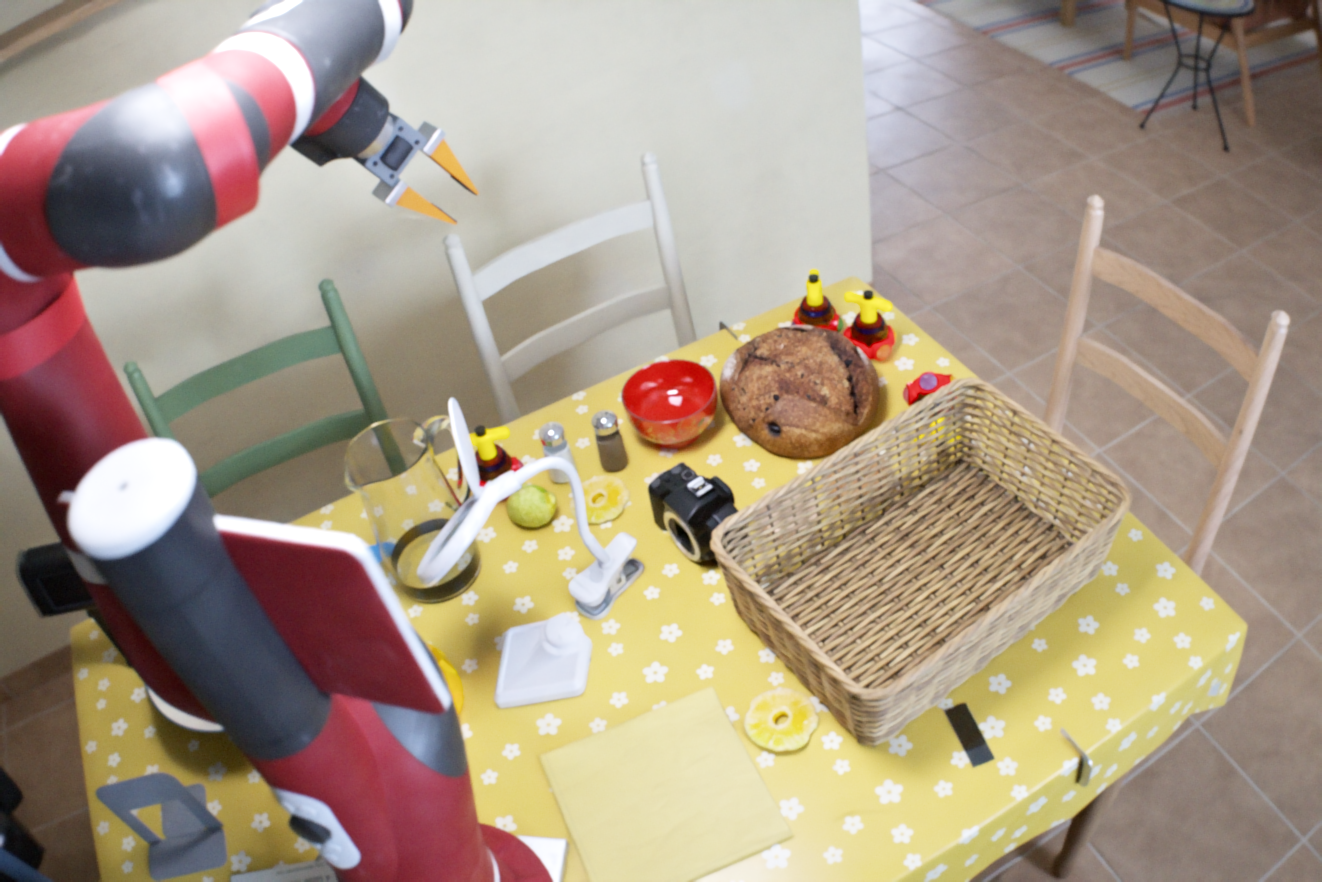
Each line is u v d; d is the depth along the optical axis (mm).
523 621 1188
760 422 1304
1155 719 1023
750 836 955
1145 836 1593
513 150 2003
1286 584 1919
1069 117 3442
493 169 2007
